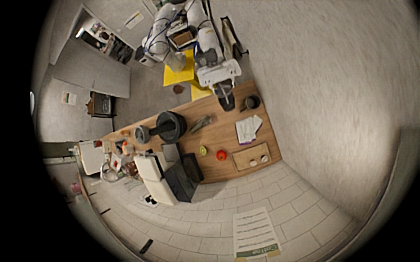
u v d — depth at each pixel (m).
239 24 0.435
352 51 0.056
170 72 0.717
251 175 0.425
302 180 0.224
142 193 0.216
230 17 0.513
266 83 0.419
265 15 0.219
